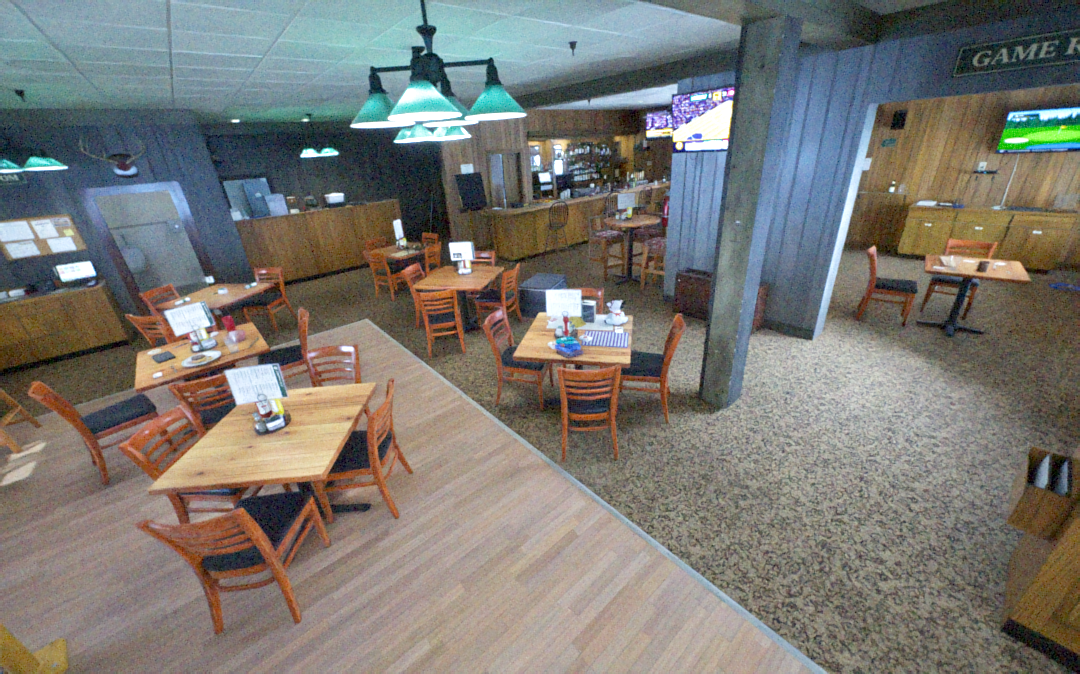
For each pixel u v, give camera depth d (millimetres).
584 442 3274
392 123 1801
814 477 2795
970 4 3027
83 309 5355
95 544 2669
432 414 3762
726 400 3521
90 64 3217
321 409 2617
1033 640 1811
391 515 2731
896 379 3798
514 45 3553
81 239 5508
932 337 4486
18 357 5102
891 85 3479
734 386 3534
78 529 2792
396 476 3061
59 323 5250
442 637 2022
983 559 2204
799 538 2386
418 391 4144
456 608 2146
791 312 4676
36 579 2461
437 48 3471
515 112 1596
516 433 3432
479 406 3823
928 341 4410
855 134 3759
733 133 2818
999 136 6191
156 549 2603
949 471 2768
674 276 5718
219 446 2335
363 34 2939
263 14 2416
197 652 2031
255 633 2096
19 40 2577
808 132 4027
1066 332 4398
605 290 6602
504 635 2012
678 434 3289
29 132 5000
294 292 7617
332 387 2863
